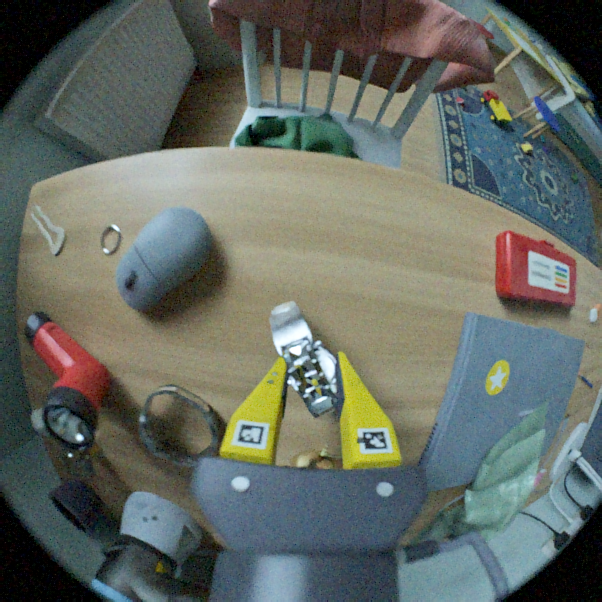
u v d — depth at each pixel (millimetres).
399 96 903
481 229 222
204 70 855
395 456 88
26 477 177
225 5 140
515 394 213
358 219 218
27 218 198
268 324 222
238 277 218
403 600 160
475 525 190
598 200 984
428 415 235
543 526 184
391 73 334
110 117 430
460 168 933
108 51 244
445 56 182
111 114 427
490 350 207
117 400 223
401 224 219
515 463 194
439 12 116
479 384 209
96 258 211
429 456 218
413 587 188
